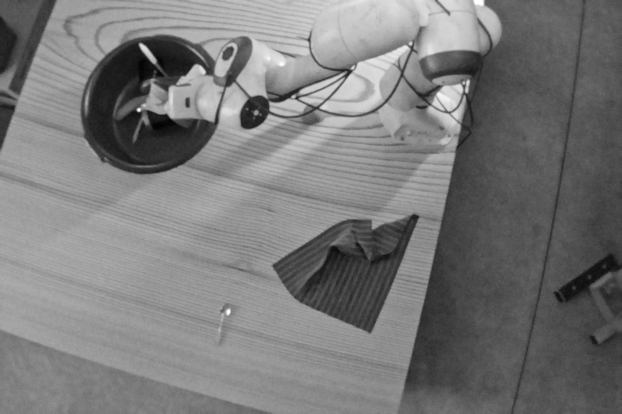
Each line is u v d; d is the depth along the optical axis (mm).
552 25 2536
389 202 1528
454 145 1555
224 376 1451
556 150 2434
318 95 1577
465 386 2267
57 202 1526
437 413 2249
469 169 2418
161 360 1457
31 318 1472
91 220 1518
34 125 1563
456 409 2252
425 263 1501
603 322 2309
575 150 2434
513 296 2328
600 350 2289
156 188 1533
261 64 1047
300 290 1481
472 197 2398
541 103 2470
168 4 1625
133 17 1618
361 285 1490
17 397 2248
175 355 1459
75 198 1528
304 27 1612
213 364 1456
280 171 1541
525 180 2411
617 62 2508
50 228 1514
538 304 2323
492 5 2549
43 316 1473
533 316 2314
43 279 1490
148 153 1547
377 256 1472
